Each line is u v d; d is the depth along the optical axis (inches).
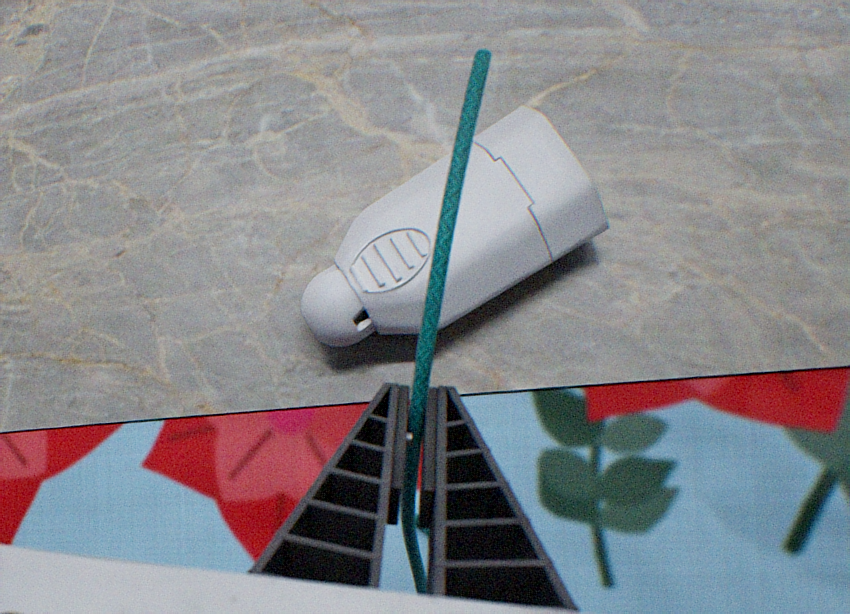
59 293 10.45
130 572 3.46
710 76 7.49
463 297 7.82
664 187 7.65
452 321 8.01
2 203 10.87
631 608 7.74
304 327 9.11
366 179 8.86
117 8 10.22
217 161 9.60
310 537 5.24
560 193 7.28
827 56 7.08
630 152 7.78
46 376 10.50
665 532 7.64
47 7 10.66
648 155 7.71
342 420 8.97
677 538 7.59
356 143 8.91
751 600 7.32
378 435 5.78
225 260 9.53
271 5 9.36
